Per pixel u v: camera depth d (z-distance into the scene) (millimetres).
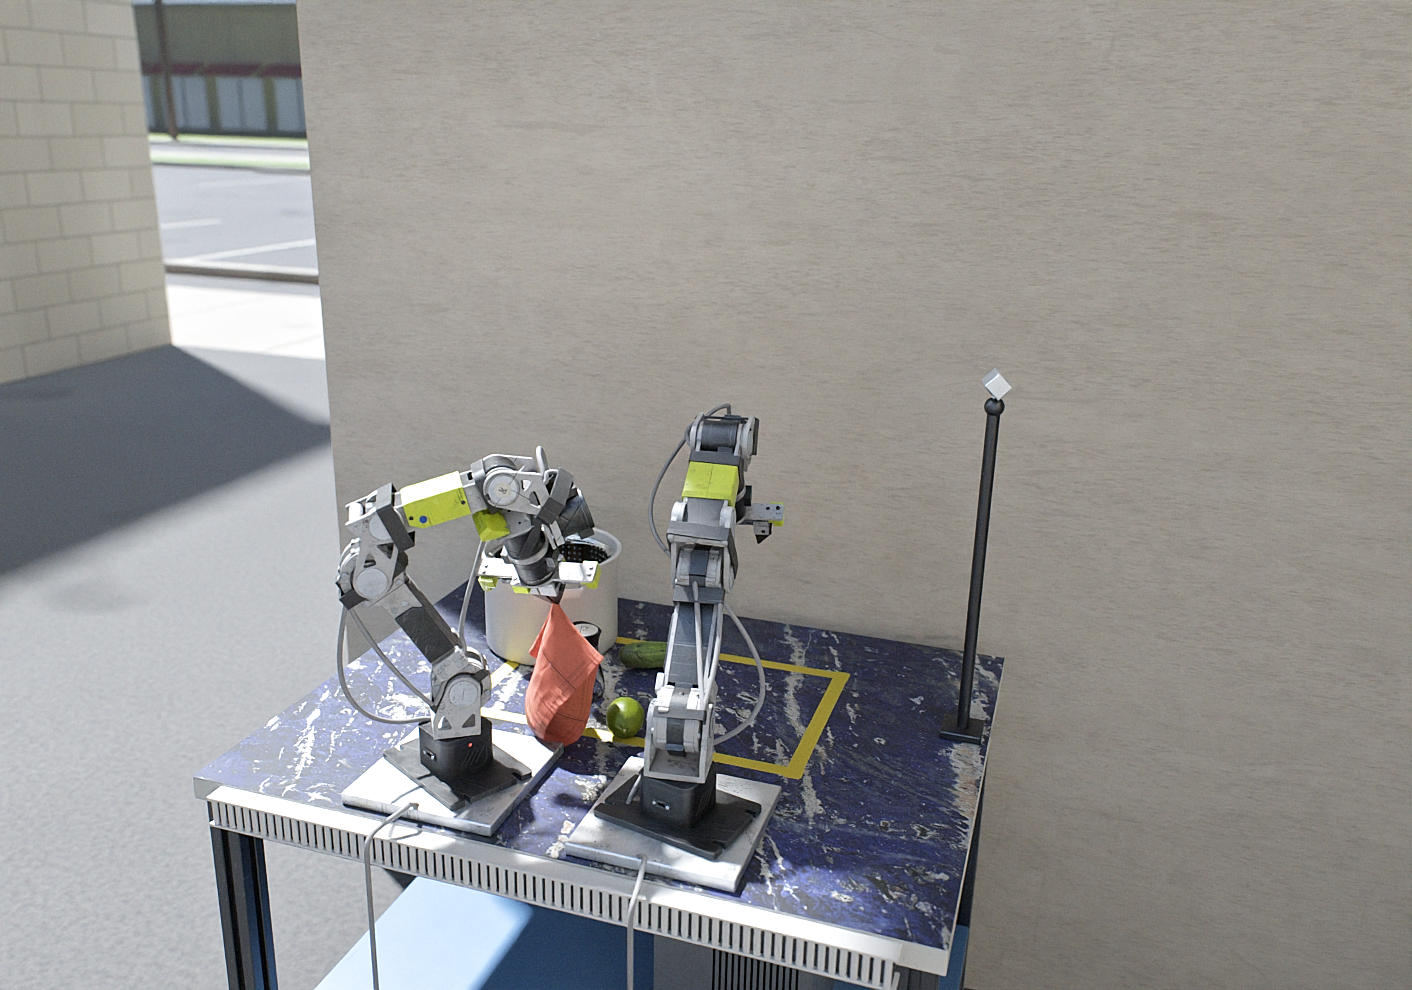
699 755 1502
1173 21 1721
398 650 1983
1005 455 1976
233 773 1610
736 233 2013
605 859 1429
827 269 1981
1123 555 1962
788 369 2053
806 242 1979
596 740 1712
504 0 2025
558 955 2014
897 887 1401
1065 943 2202
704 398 2118
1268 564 1895
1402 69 1651
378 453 2374
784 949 1334
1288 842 2014
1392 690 1891
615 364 2154
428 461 2342
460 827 1489
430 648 1510
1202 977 2135
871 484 2065
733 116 1958
